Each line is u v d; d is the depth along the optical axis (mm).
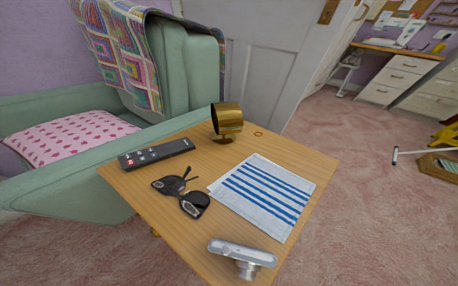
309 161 409
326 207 908
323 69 1647
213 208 292
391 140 1503
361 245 769
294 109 828
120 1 360
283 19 586
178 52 435
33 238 675
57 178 340
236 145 432
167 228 259
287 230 272
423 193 1048
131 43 387
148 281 604
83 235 699
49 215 380
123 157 341
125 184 313
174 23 399
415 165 1257
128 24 347
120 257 652
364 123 1712
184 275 627
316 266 688
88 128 548
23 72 580
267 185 339
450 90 1547
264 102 917
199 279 621
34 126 550
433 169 1122
